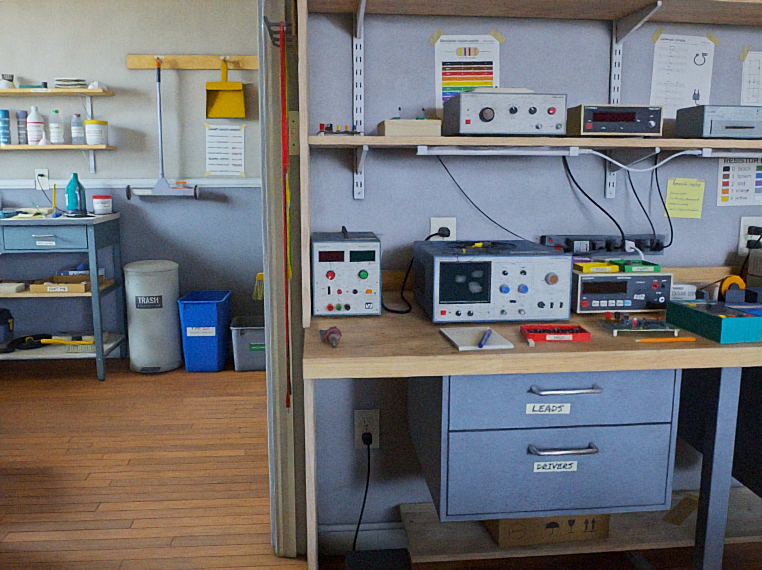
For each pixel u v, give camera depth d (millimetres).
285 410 1912
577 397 1308
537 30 1821
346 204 1850
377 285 1533
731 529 1821
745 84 1896
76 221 3456
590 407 1314
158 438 2860
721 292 1626
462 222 1887
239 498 2342
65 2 3742
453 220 1879
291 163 1820
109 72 3823
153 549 2020
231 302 4096
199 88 3882
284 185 1526
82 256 3973
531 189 1890
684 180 1924
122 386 3539
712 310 1381
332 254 1512
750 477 1445
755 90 1901
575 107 1593
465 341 1304
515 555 1731
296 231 1850
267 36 1751
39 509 2250
